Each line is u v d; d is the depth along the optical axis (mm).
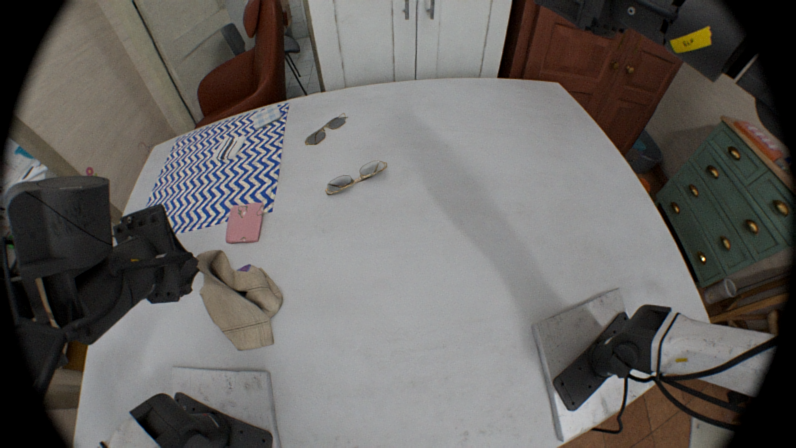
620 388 286
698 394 125
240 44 1631
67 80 481
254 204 505
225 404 298
